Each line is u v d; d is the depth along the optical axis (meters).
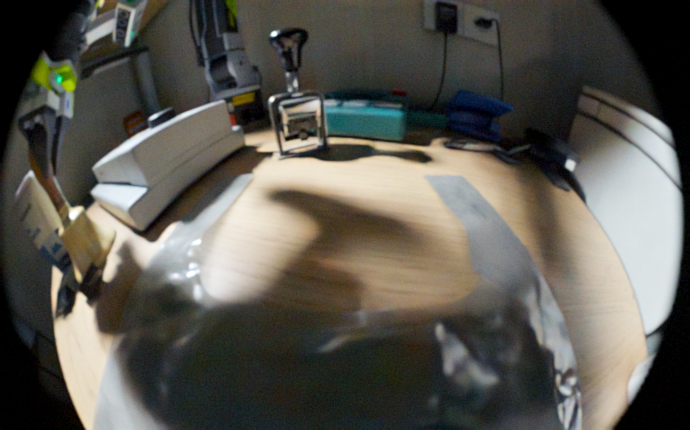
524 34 0.143
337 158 0.189
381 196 0.138
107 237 0.105
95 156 0.325
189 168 0.157
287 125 0.170
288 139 0.192
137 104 0.452
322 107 0.179
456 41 0.231
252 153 0.221
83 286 0.056
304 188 0.151
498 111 0.224
